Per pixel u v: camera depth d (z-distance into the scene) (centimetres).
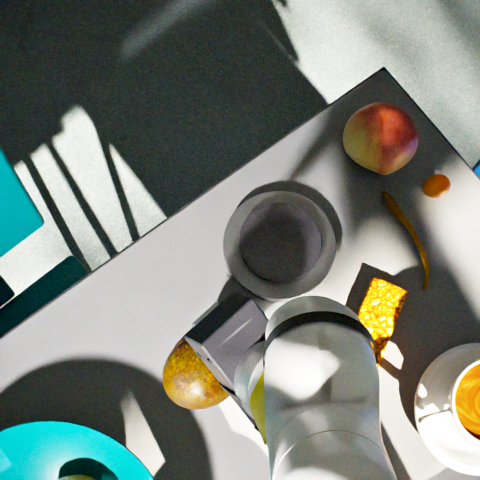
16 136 192.5
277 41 200.3
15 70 196.3
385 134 109.0
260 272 109.5
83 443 100.6
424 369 109.5
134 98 195.6
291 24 201.5
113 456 100.2
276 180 114.8
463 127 196.9
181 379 93.4
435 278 112.4
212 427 106.9
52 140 192.6
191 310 110.3
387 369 109.4
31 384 107.3
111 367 108.2
